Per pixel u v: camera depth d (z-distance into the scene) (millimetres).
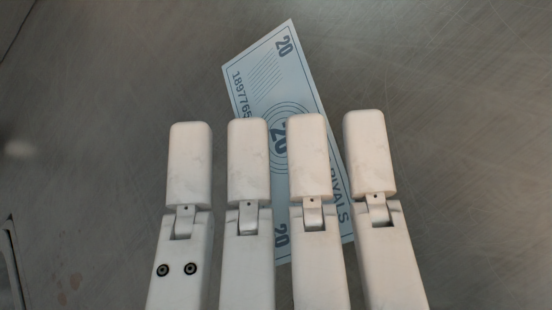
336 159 223
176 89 312
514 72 179
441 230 188
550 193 165
